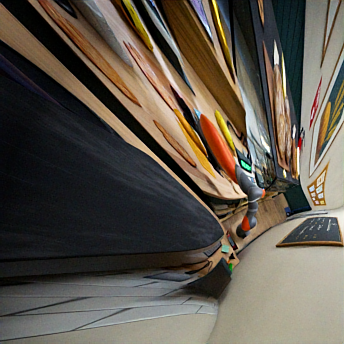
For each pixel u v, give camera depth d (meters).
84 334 0.304
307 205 2.815
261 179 1.059
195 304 0.426
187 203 0.326
